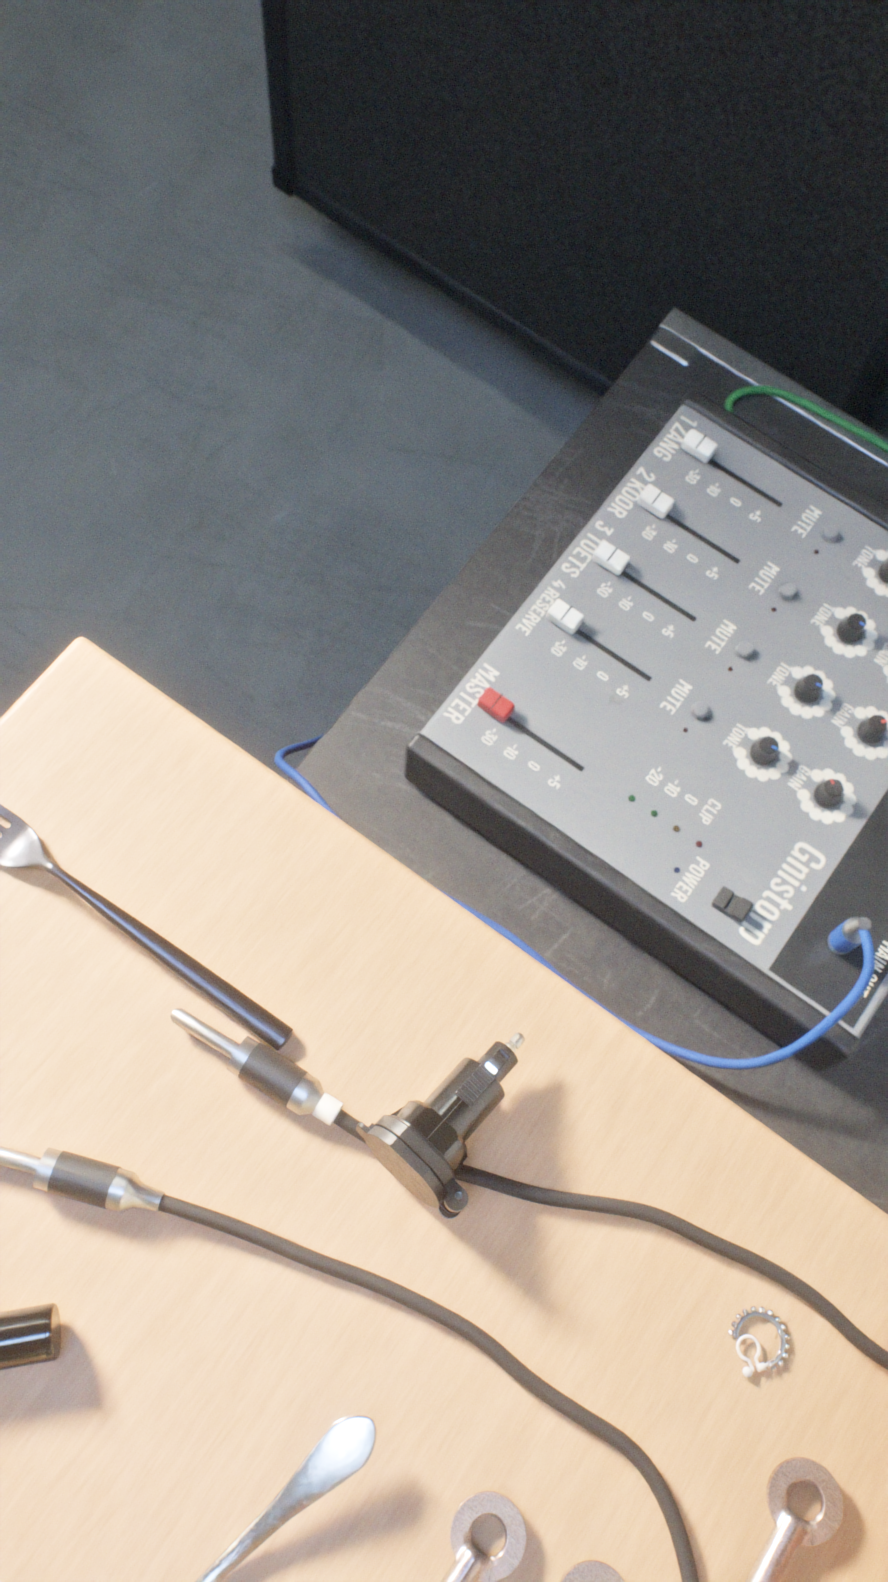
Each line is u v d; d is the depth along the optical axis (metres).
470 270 1.609
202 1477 0.512
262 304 1.774
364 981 0.575
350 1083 0.561
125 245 1.790
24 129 1.838
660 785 0.914
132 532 1.654
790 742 0.930
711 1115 0.566
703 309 1.431
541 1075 0.567
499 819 0.906
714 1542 0.515
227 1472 0.513
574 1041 0.572
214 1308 0.530
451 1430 0.522
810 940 0.884
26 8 1.903
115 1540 0.504
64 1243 0.535
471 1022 0.572
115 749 0.603
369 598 1.644
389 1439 0.519
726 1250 0.543
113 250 1.786
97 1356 0.523
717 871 0.896
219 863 0.589
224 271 1.786
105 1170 0.532
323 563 1.656
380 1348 0.529
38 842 0.580
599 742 0.922
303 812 0.599
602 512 0.981
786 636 0.957
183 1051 0.562
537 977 0.580
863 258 1.265
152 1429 0.516
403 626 1.635
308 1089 0.545
